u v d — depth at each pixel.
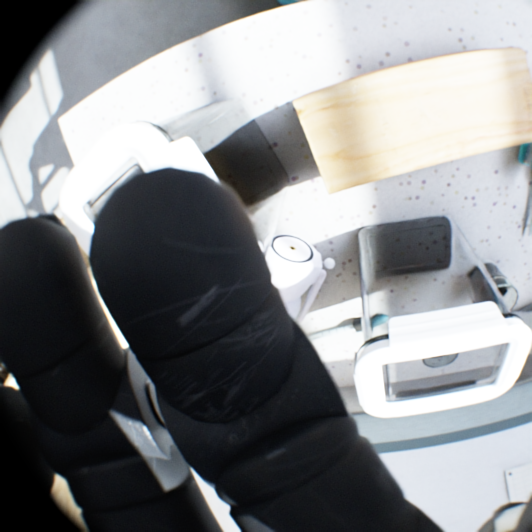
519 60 0.179
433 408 0.259
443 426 0.471
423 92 0.210
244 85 0.293
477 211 0.356
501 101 0.203
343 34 0.256
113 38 0.905
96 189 0.157
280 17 0.248
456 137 0.226
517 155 0.308
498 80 0.193
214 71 0.283
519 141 0.218
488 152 0.312
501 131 0.217
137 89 0.291
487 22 0.224
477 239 0.379
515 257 0.389
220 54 0.272
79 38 0.872
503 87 0.196
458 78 0.199
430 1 0.223
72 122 0.309
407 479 0.411
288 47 0.267
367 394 0.247
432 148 0.234
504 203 0.346
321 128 0.234
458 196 0.348
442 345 0.207
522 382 0.470
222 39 0.262
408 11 0.234
